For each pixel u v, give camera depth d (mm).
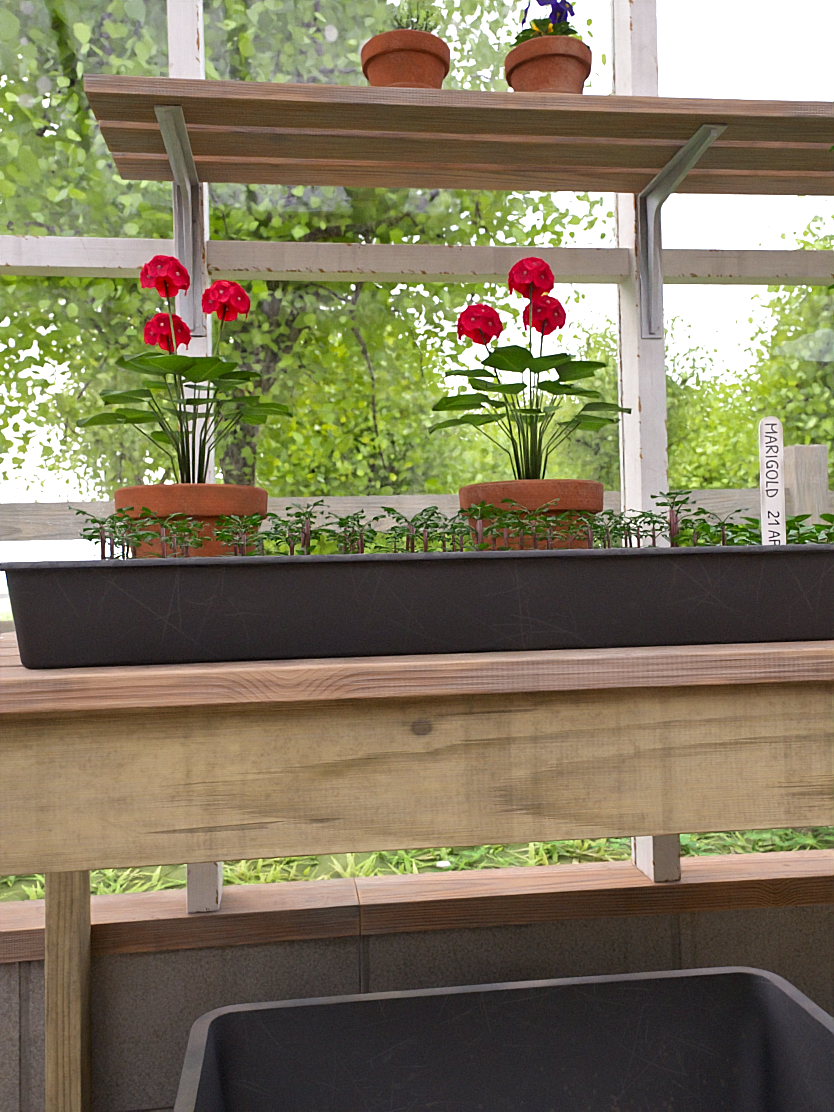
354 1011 1102
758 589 631
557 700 583
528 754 580
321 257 1293
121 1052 1219
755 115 1106
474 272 1318
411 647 602
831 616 640
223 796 557
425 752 572
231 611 584
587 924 1296
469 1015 1116
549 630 614
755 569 629
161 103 1041
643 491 1318
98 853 548
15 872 542
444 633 604
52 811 545
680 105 1094
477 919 1266
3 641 871
